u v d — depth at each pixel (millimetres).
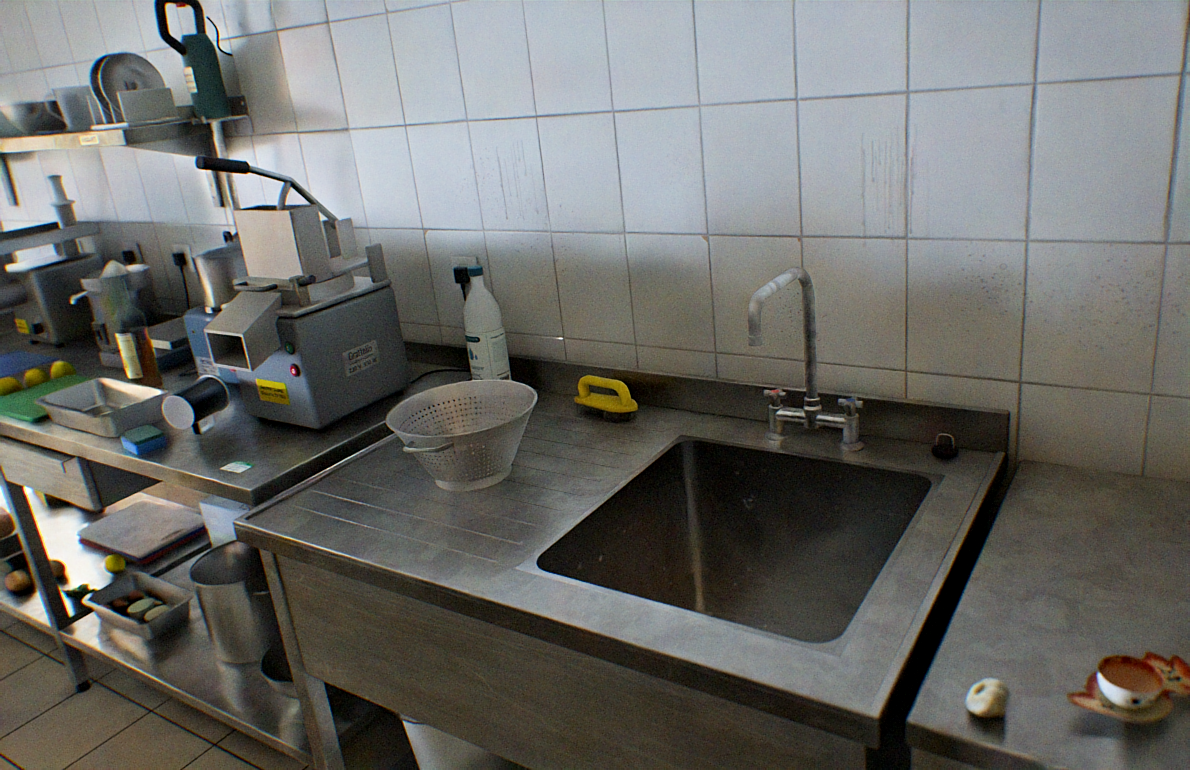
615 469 1700
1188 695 1018
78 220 3109
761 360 1846
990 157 1489
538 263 2076
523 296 2134
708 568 1887
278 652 2230
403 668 1547
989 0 1415
